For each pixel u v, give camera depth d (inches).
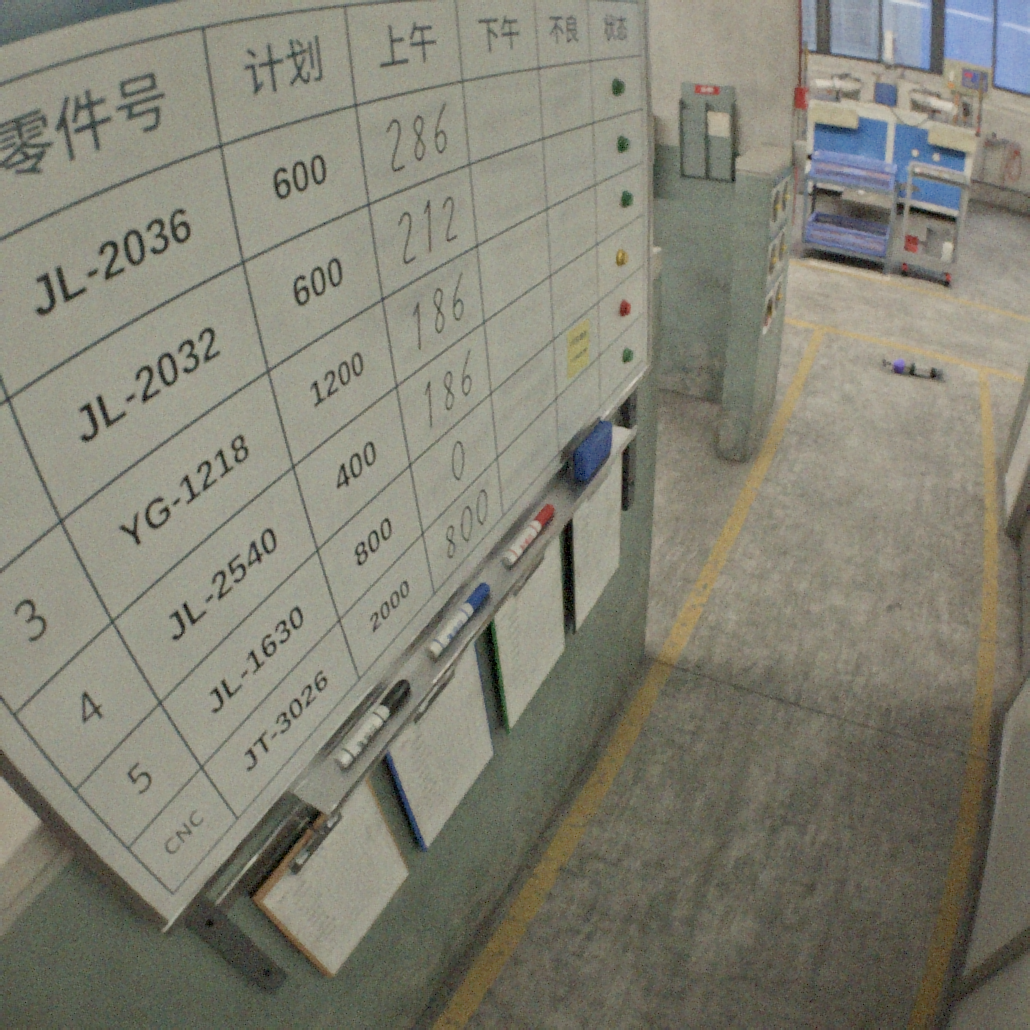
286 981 33.33
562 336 40.56
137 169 15.61
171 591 20.77
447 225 28.41
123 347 17.11
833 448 116.05
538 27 29.47
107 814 19.61
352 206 23.32
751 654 83.48
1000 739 67.79
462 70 25.93
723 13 88.20
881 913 56.18
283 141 19.66
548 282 37.41
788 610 88.50
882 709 75.03
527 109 30.90
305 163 20.78
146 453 18.77
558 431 43.37
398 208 25.46
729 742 74.12
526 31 28.76
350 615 29.65
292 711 27.56
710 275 115.99
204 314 19.28
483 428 35.49
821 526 100.70
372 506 29.19
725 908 59.28
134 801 20.66
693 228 112.49
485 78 27.40
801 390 131.66
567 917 60.09
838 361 140.85
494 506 38.61
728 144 100.20
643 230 47.40
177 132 16.25
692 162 104.80
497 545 39.81
